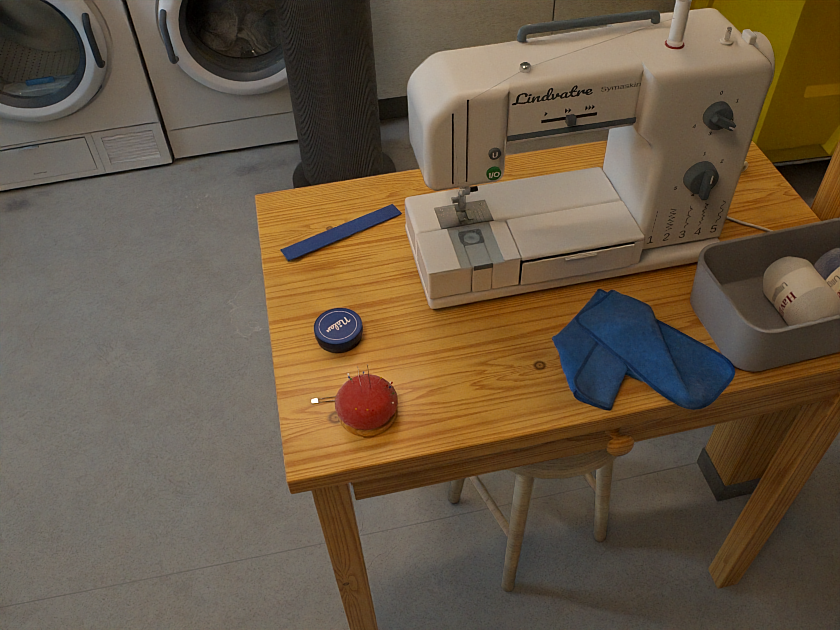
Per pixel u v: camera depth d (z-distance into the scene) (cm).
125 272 211.5
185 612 147.3
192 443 173.4
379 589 149.6
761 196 111.5
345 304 99.3
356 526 97.8
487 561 152.8
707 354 91.7
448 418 87.0
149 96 223.8
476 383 90.2
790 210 109.3
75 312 201.9
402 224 109.4
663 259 99.3
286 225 110.0
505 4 228.7
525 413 87.2
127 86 220.1
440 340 94.8
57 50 248.1
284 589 150.1
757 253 96.3
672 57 82.4
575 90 81.7
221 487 165.7
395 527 158.4
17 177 233.5
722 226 99.5
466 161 84.9
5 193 237.3
